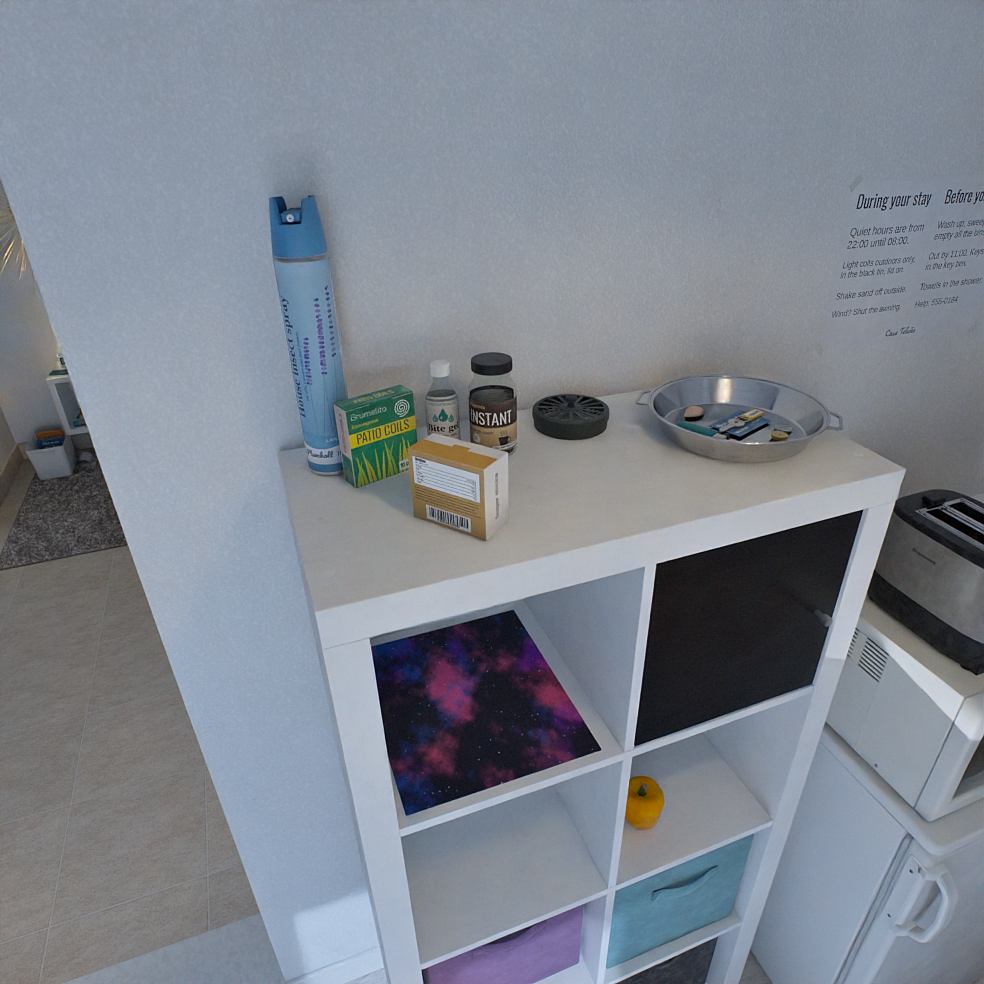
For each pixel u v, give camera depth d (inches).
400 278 38.19
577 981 54.14
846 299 50.25
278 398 38.93
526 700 42.98
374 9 31.84
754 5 37.93
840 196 45.92
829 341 51.63
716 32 37.89
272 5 30.43
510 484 35.71
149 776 90.39
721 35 38.07
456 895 46.45
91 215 31.72
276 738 50.74
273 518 42.32
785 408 42.20
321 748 52.82
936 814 45.22
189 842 82.17
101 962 70.71
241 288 35.52
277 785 53.03
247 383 37.92
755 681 41.07
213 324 35.86
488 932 44.31
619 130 38.58
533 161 37.72
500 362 35.88
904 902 48.11
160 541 40.40
